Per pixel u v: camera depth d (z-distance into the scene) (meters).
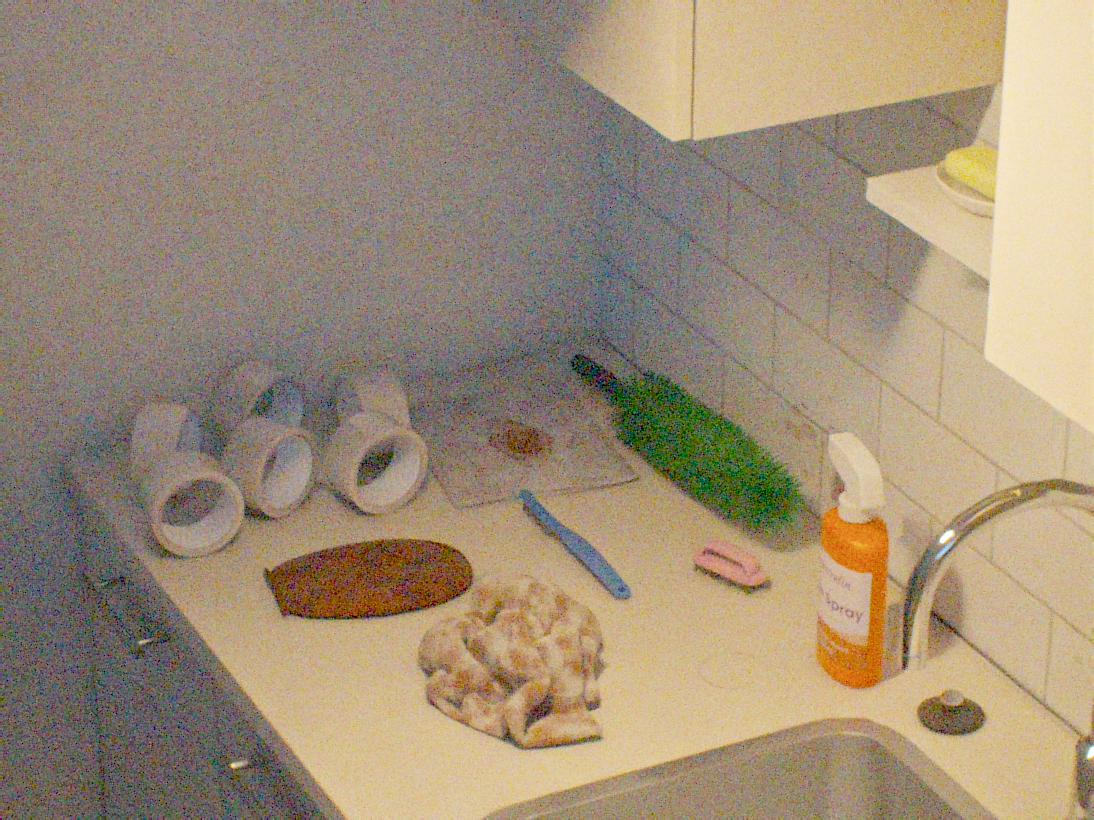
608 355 3.599
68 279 3.310
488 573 3.008
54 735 3.533
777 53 2.682
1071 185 2.158
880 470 3.128
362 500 3.248
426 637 2.972
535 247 3.556
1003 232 2.246
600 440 3.398
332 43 3.337
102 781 3.588
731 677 2.986
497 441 3.394
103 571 3.391
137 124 3.273
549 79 3.475
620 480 3.320
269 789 3.027
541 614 2.981
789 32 2.679
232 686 2.998
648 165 3.445
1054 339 2.215
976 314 2.911
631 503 3.289
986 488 2.957
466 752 2.873
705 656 3.020
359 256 3.458
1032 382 2.251
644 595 3.122
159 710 3.305
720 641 3.045
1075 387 2.203
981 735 2.896
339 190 3.413
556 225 3.557
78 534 3.442
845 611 2.937
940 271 2.952
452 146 3.454
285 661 3.012
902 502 3.102
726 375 3.381
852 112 3.036
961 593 3.036
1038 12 2.150
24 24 3.171
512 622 2.905
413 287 3.506
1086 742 2.743
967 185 2.704
